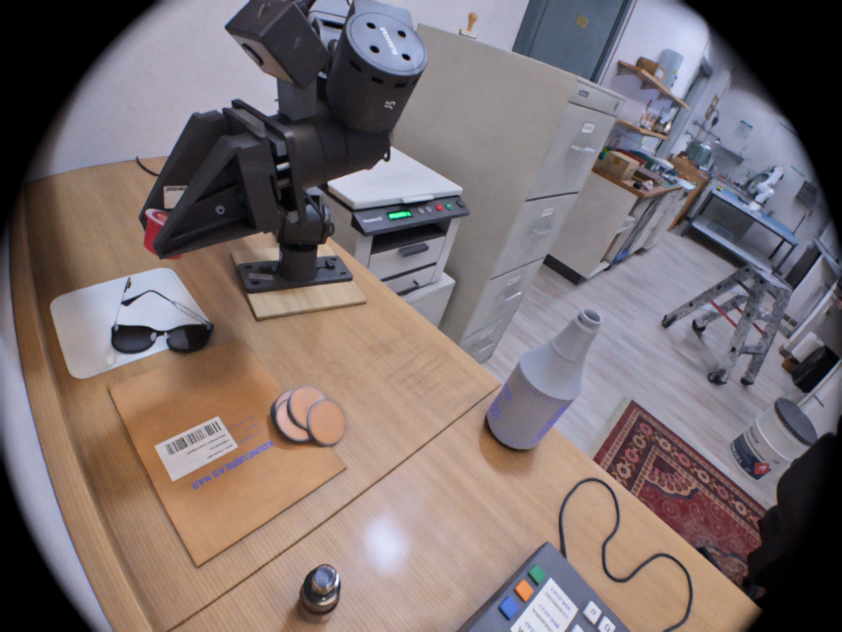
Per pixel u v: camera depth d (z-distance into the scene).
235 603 0.309
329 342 0.576
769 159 5.458
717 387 2.529
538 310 2.595
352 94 0.248
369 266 1.020
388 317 0.658
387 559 0.375
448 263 1.446
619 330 2.706
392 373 0.564
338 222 0.950
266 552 0.349
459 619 0.349
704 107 4.870
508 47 1.537
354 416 0.491
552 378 0.433
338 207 0.929
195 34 0.775
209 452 0.399
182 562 0.319
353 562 0.364
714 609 0.407
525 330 2.373
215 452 0.401
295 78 0.231
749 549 1.554
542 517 0.455
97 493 0.335
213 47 0.826
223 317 0.555
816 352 2.569
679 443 1.975
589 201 2.733
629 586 0.412
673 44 2.725
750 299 2.321
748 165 5.749
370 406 0.509
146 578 0.300
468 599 0.365
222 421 0.430
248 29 0.209
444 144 1.269
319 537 0.373
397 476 0.446
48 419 0.323
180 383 0.450
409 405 0.528
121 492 0.345
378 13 0.235
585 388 2.112
